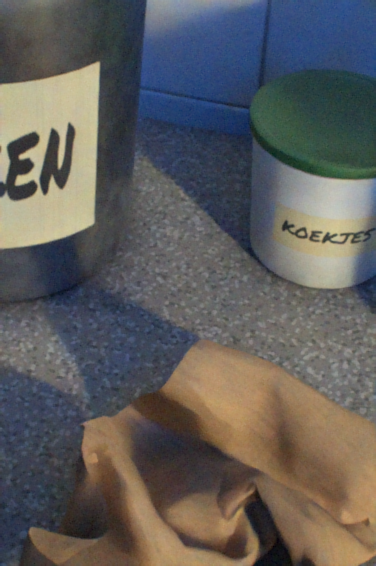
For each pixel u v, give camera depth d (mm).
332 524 482
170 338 617
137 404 552
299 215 619
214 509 485
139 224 691
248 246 681
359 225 620
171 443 550
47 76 534
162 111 802
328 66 745
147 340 615
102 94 565
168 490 505
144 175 730
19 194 576
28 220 590
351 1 711
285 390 523
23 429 562
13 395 579
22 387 583
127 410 554
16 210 583
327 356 613
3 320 620
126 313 630
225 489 486
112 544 466
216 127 799
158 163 741
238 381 528
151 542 456
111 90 570
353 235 624
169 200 711
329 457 513
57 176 578
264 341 619
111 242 648
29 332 614
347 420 516
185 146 757
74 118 559
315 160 591
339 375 602
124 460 457
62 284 633
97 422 519
